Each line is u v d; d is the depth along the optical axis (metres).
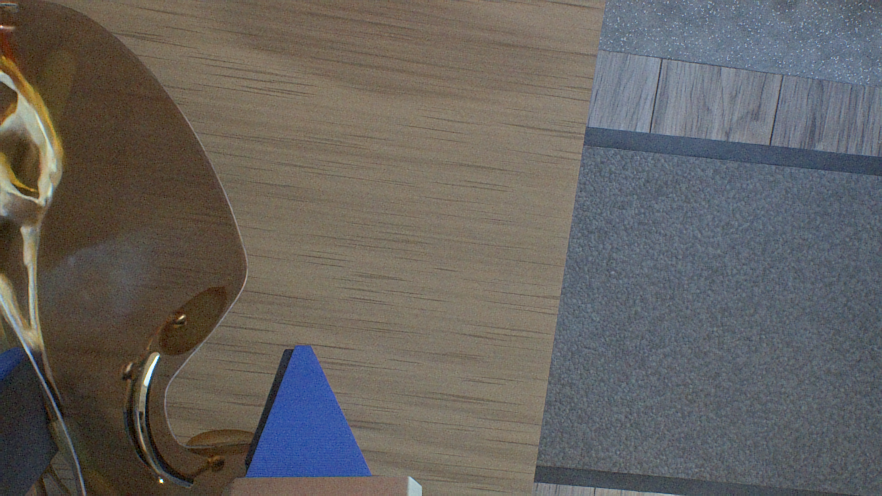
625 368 1.032
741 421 1.050
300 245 0.165
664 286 1.025
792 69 1.015
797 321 1.042
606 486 1.049
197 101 0.161
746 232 1.026
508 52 0.165
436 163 0.166
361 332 0.168
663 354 1.034
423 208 0.167
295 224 0.165
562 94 0.166
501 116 0.166
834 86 1.021
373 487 0.092
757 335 1.040
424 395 0.171
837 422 1.060
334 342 0.168
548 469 1.041
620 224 1.012
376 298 0.168
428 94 0.164
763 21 1.006
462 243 0.168
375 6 0.162
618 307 1.023
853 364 1.054
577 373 1.027
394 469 0.172
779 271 1.034
